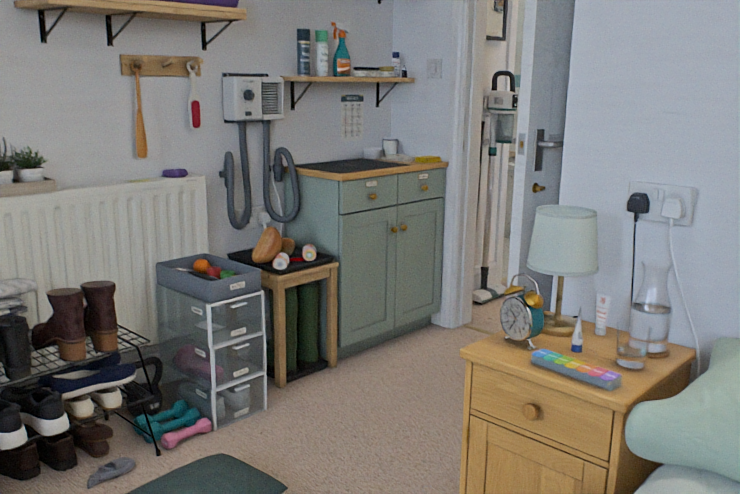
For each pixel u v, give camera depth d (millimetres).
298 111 3023
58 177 2326
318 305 2984
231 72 2743
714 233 1605
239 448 2287
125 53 2418
